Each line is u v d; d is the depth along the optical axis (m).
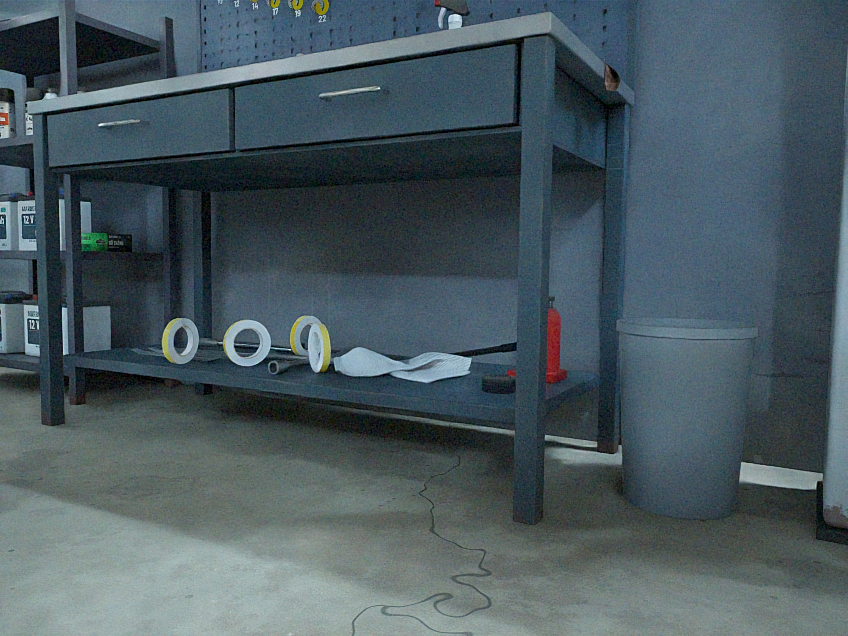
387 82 1.358
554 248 1.891
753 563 1.112
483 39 1.241
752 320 1.660
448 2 1.758
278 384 1.593
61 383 1.987
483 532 1.223
